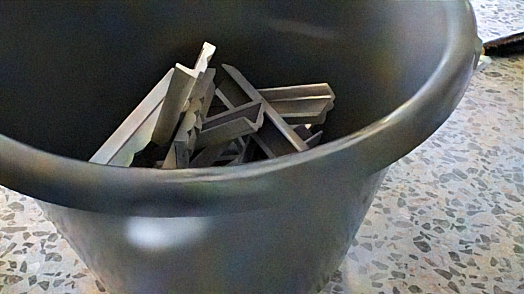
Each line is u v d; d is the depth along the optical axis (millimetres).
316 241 330
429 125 260
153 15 501
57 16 439
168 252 298
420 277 471
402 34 402
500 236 503
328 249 357
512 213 523
